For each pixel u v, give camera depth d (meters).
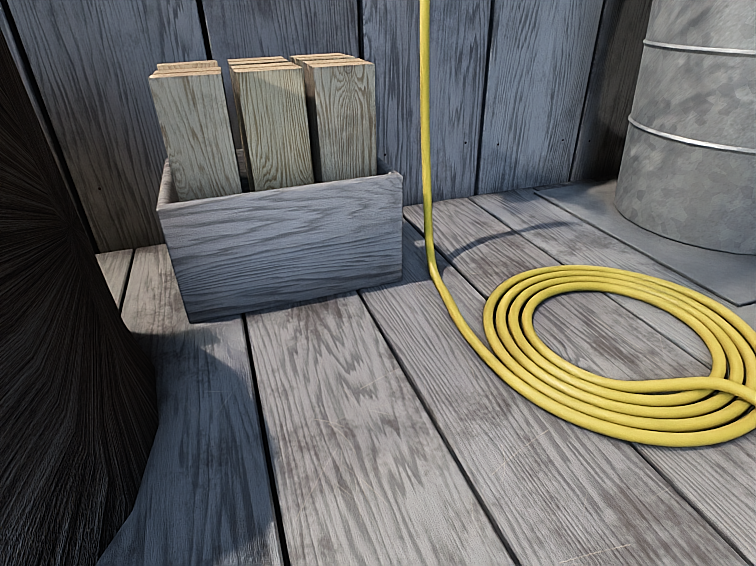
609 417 0.377
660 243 0.651
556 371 0.424
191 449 0.369
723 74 0.535
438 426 0.390
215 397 0.418
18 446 0.243
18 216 0.247
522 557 0.292
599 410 0.382
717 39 0.527
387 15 0.640
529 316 0.498
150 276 0.608
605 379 0.412
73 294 0.295
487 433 0.378
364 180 0.501
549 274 0.572
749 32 0.502
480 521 0.313
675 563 0.286
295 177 0.499
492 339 0.466
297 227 0.500
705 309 0.502
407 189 0.788
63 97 0.562
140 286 0.587
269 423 0.390
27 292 0.248
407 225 0.731
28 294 0.249
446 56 0.696
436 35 0.676
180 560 0.294
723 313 0.492
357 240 0.533
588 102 0.823
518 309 0.512
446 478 0.342
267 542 0.304
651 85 0.629
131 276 0.609
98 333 0.322
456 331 0.495
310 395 0.418
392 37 0.657
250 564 0.292
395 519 0.316
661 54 0.601
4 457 0.236
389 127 0.722
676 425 0.367
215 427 0.388
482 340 0.481
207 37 0.596
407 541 0.302
